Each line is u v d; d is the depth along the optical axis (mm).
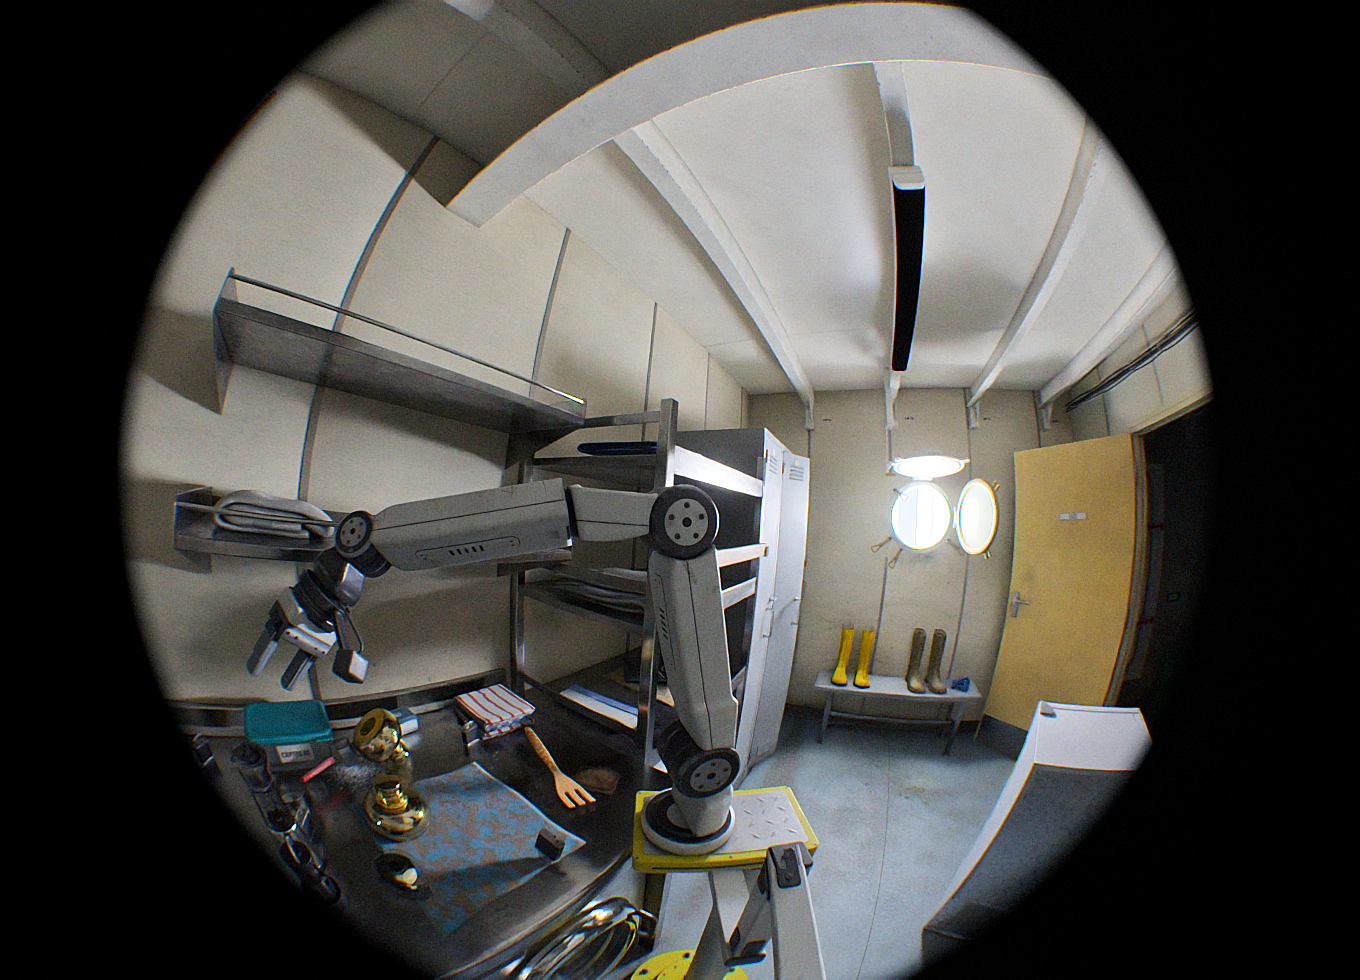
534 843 354
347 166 406
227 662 261
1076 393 1342
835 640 2227
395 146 493
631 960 410
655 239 1156
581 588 952
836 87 448
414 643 688
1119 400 861
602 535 337
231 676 260
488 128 606
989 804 813
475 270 812
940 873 546
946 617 1846
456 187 695
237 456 344
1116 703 789
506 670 925
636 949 463
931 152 531
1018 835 298
